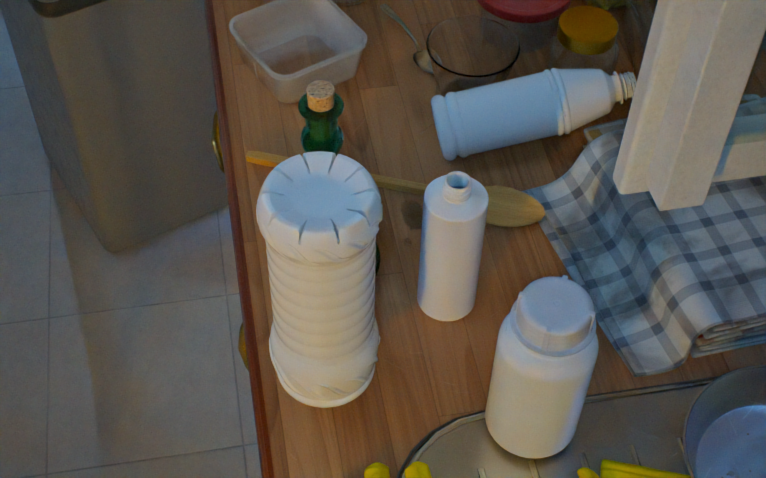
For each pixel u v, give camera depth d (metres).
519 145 1.146
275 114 1.169
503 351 0.828
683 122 0.723
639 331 0.988
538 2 1.200
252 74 1.209
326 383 0.860
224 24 1.262
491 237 1.065
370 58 1.229
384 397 0.948
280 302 0.808
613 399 0.947
